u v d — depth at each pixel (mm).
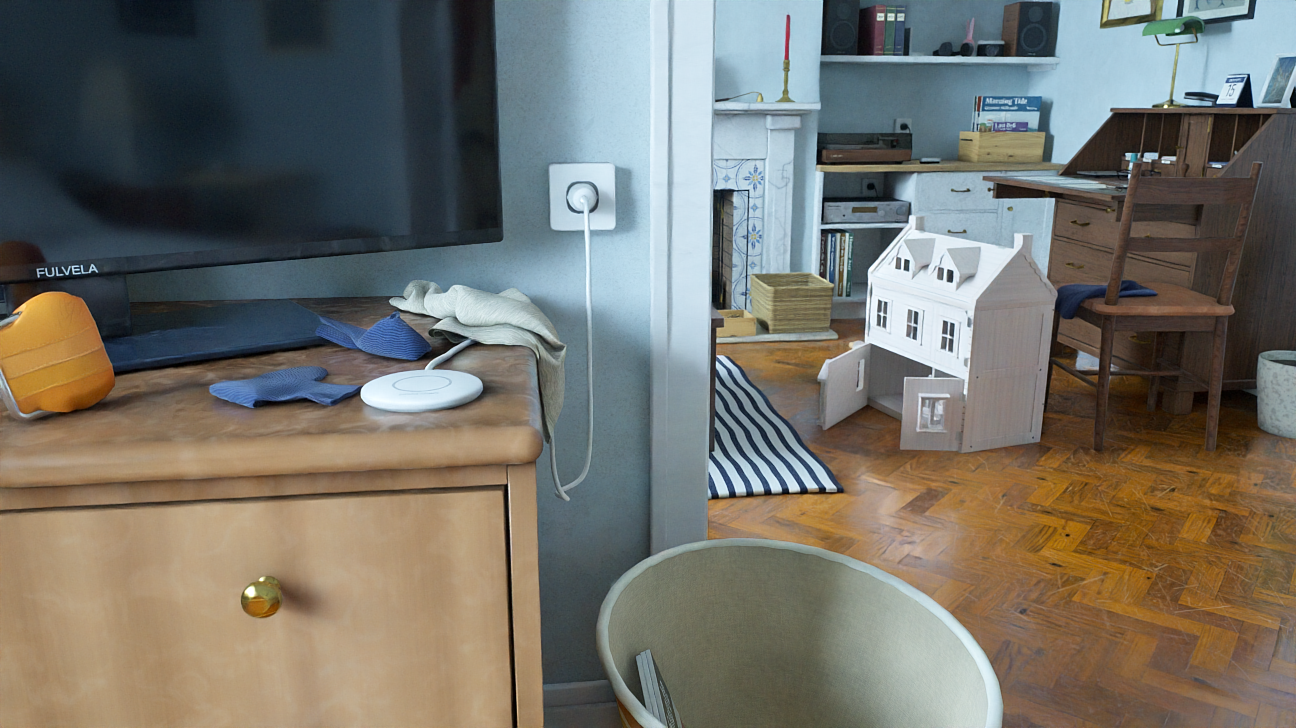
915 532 2439
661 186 1248
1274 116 3143
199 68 924
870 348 3423
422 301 1129
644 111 1245
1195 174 3600
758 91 4566
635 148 1255
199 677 757
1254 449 3036
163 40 902
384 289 1256
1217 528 2466
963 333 2940
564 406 1330
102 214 902
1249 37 3601
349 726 785
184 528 725
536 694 802
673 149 1246
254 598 717
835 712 1262
